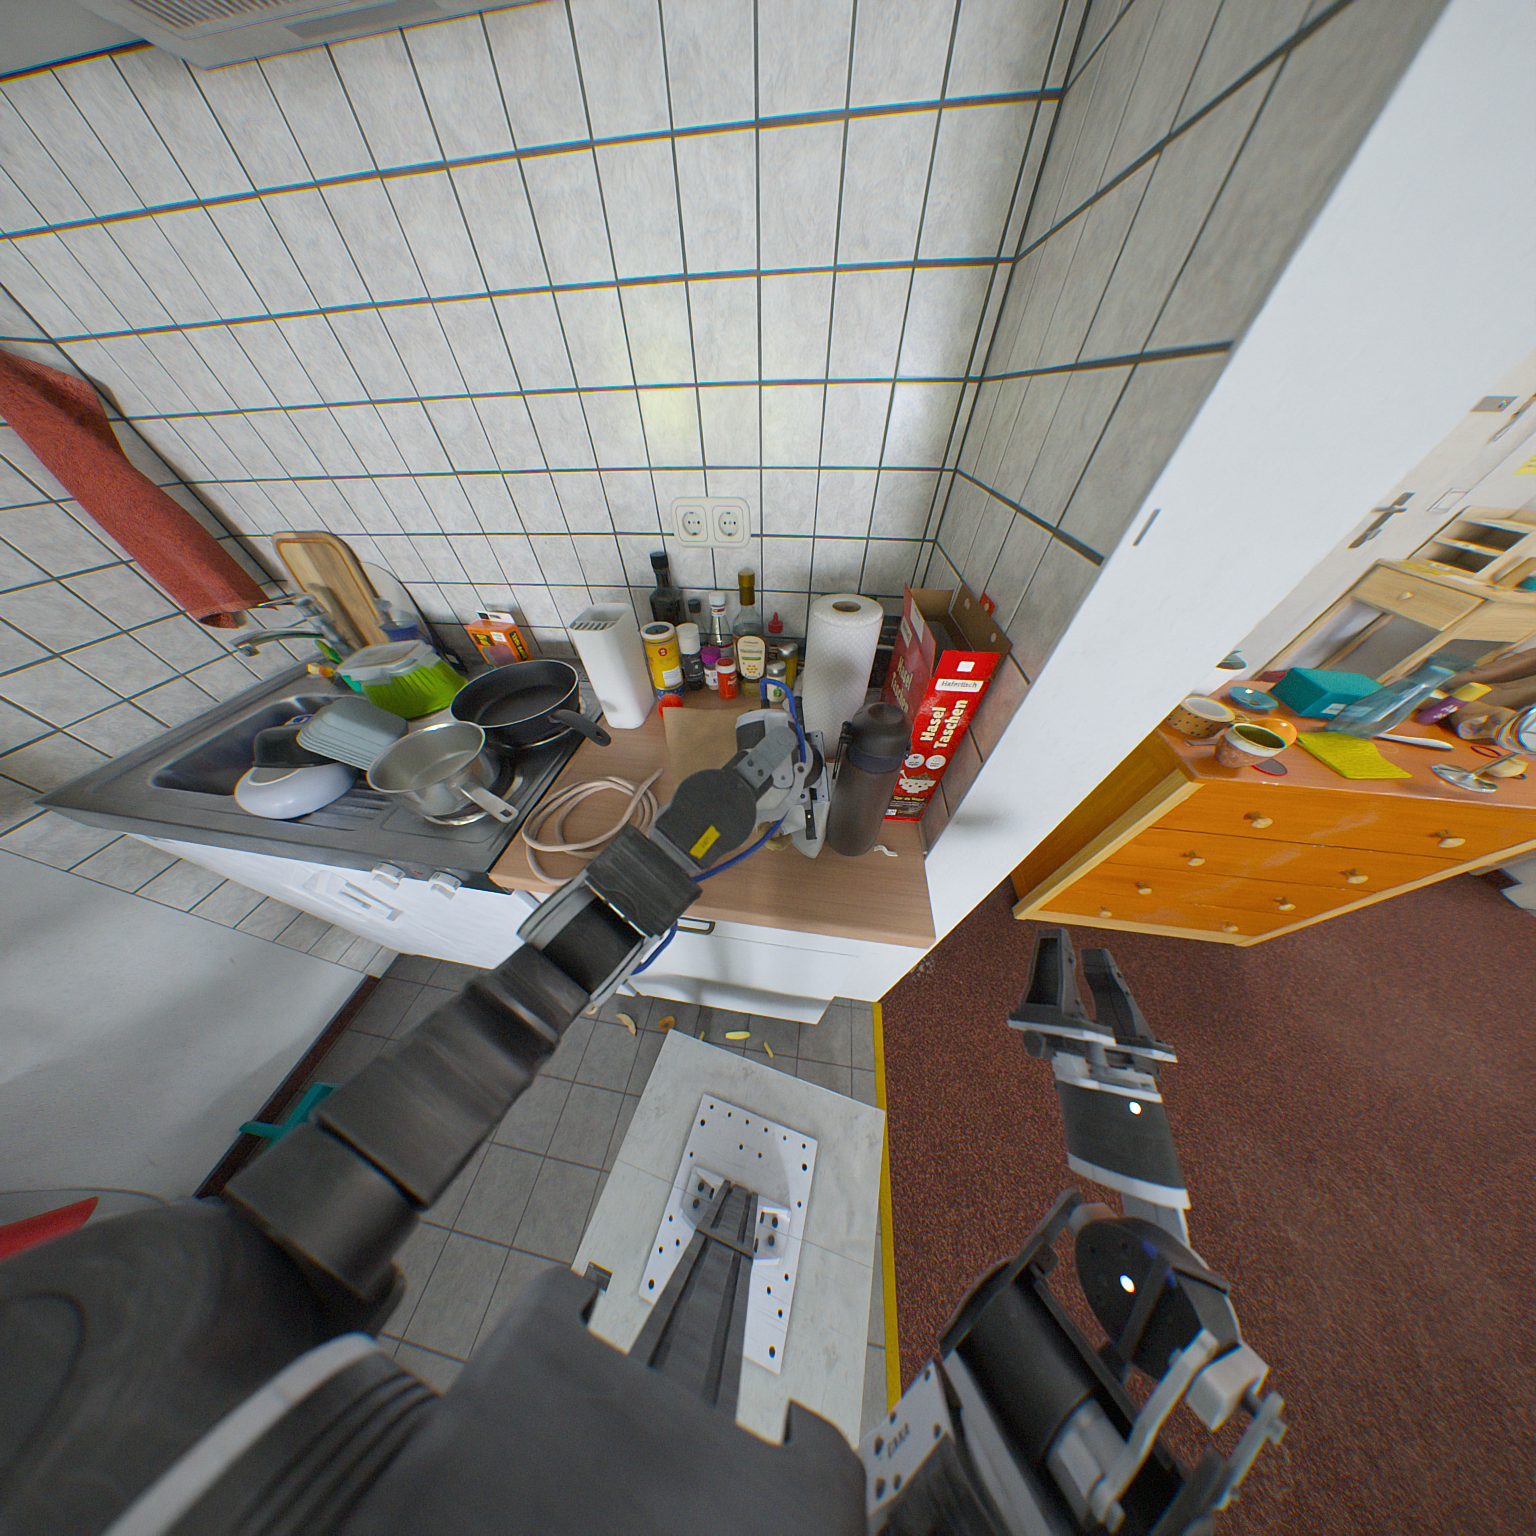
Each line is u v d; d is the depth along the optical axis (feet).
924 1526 0.528
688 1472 0.322
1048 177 1.179
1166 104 0.729
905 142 1.227
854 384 1.690
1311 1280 2.555
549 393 1.869
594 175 1.365
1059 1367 0.599
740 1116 2.114
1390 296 0.498
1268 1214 2.780
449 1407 0.301
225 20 1.130
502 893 1.880
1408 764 2.542
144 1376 0.271
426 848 1.795
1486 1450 2.096
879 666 2.289
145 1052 2.539
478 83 1.253
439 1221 2.847
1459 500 4.621
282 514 2.532
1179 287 0.670
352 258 1.605
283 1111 3.307
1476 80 0.390
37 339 1.922
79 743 2.189
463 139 1.341
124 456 2.206
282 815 1.924
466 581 2.721
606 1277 1.730
